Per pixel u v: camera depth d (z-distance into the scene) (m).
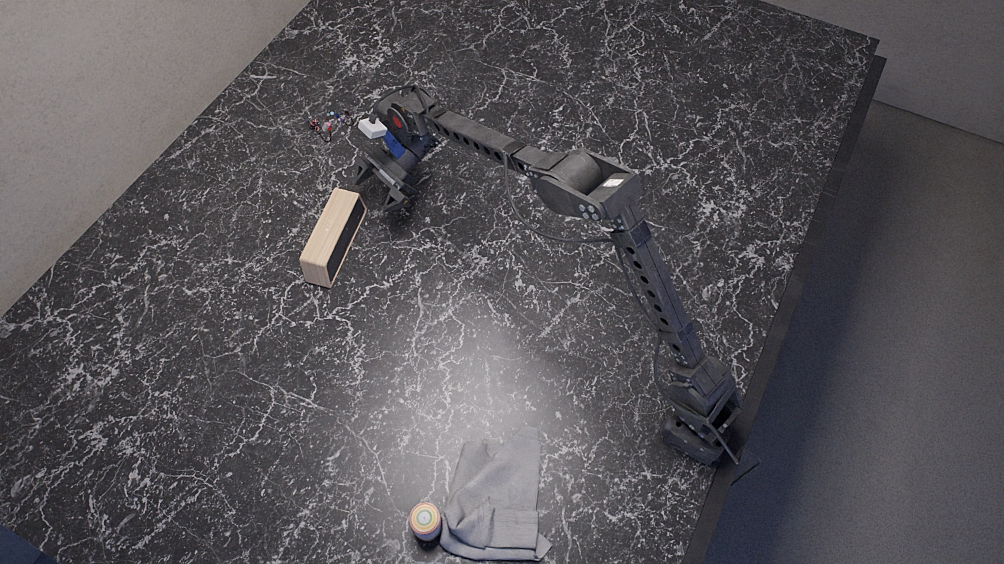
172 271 1.376
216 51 1.625
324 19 1.721
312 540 1.135
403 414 1.237
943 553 1.826
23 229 1.358
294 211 1.446
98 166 1.456
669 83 1.624
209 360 1.285
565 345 1.303
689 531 1.145
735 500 1.887
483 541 1.112
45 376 1.269
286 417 1.234
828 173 1.500
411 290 1.358
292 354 1.292
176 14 1.475
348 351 1.295
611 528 1.146
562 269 1.382
